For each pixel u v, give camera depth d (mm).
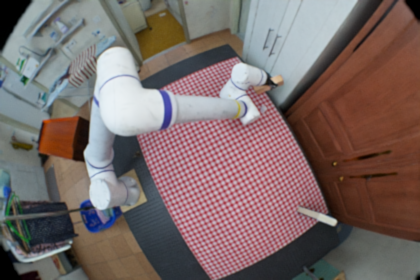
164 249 786
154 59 1999
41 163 1619
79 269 1227
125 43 1433
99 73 274
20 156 1059
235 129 932
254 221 824
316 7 375
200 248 791
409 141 259
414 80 155
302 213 748
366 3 184
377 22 178
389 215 410
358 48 335
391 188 398
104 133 434
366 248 890
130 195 764
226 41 2057
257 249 787
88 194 1597
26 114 1106
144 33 2160
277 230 809
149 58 2001
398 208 345
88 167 602
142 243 790
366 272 616
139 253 1462
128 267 1405
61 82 978
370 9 213
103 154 543
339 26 346
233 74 655
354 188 701
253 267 760
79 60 1027
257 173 880
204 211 838
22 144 1085
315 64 645
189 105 408
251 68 617
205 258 777
